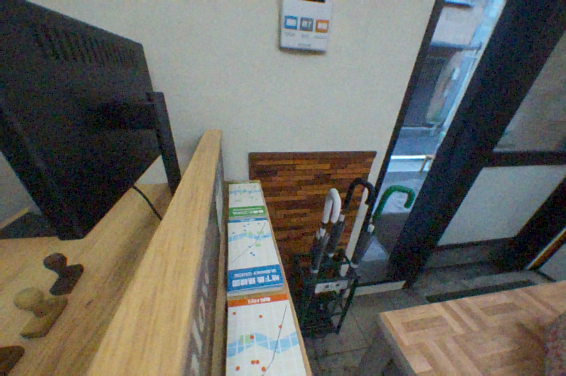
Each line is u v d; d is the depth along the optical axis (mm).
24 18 221
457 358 386
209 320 272
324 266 963
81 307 333
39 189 242
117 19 513
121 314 143
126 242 464
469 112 939
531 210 1473
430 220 1163
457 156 1001
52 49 253
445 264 1602
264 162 771
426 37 655
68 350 281
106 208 338
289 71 639
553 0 678
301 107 700
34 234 468
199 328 211
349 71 670
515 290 524
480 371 369
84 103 302
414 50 673
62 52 268
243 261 411
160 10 519
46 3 479
